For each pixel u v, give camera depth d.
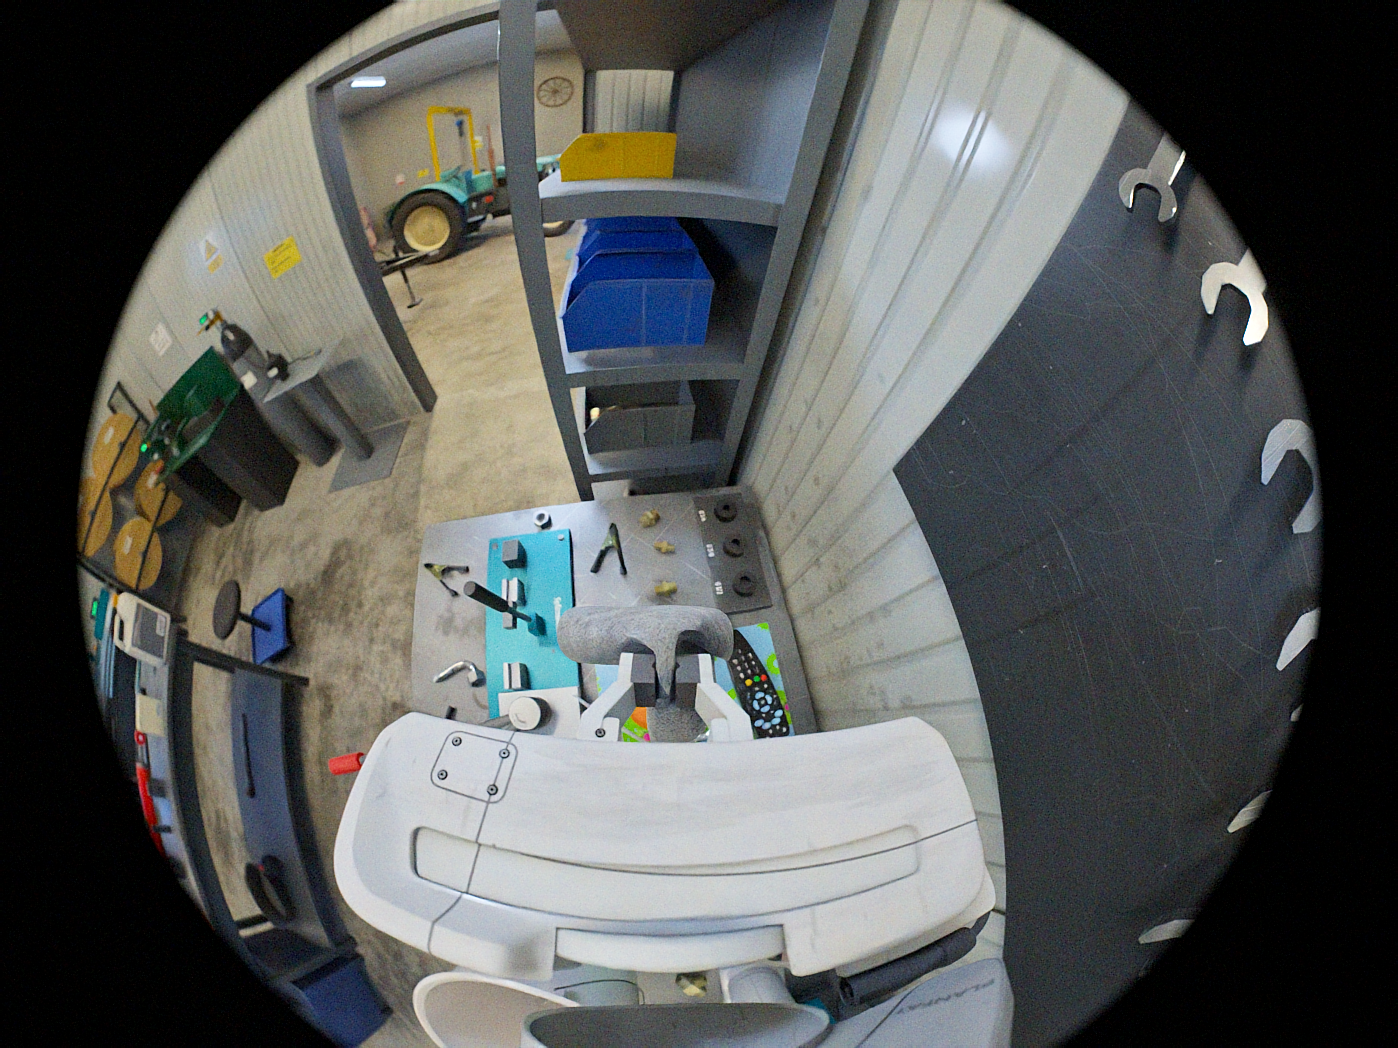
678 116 0.652
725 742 0.098
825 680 0.527
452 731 0.085
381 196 3.645
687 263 0.517
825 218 0.317
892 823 0.071
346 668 1.098
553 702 0.459
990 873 0.167
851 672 0.451
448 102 2.269
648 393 0.799
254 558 1.167
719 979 0.283
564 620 0.193
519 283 2.753
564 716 0.453
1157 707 0.071
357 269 0.853
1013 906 0.117
